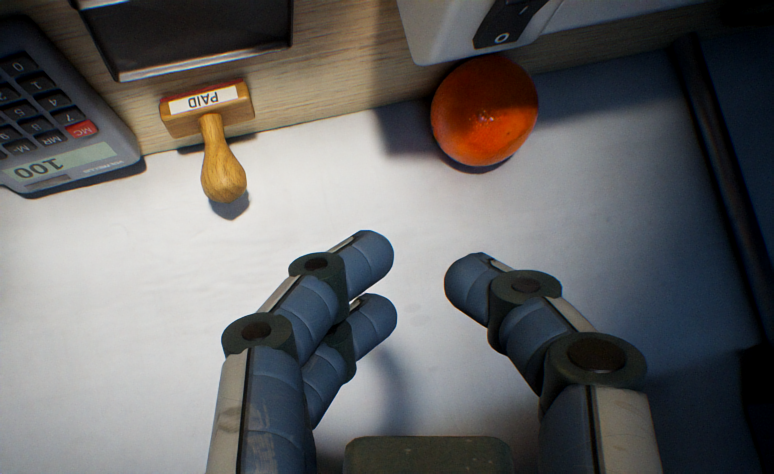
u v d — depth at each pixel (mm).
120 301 443
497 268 138
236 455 87
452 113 406
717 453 443
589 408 95
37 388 434
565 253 458
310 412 128
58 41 307
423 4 248
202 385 437
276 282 448
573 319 117
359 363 443
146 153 450
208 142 383
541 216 460
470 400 442
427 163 463
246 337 112
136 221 450
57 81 318
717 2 423
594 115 471
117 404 434
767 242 464
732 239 463
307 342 118
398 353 445
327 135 463
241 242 451
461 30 238
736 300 457
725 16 437
